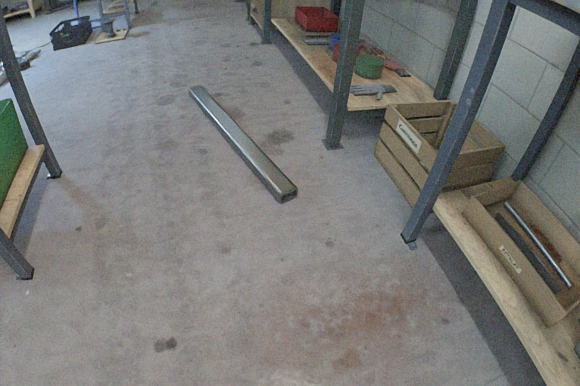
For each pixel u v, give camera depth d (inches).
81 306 30.51
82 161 48.51
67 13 129.76
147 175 47.14
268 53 85.98
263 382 27.16
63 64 79.52
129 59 80.94
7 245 27.86
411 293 35.18
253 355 29.14
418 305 33.99
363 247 39.98
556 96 32.06
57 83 70.19
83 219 39.66
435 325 32.07
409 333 31.43
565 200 34.89
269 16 86.34
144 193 44.32
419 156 42.04
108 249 36.66
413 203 44.89
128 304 31.67
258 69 77.42
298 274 36.61
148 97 64.97
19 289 30.35
